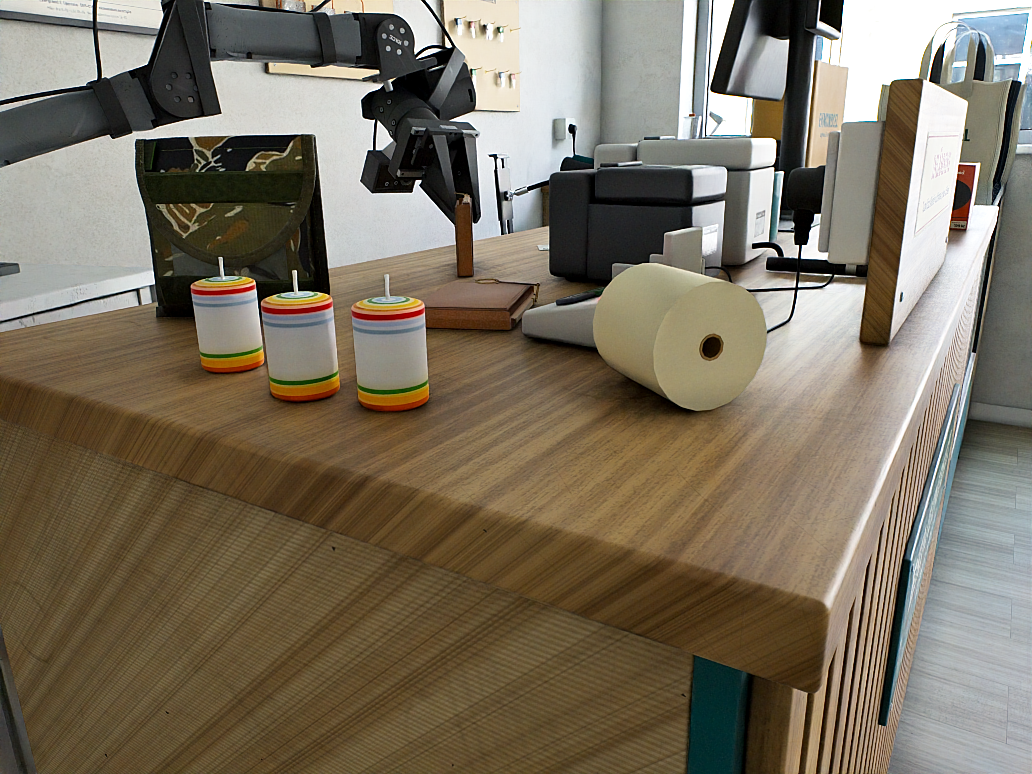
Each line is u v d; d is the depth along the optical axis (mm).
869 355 519
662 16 3293
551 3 3072
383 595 374
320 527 369
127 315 684
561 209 785
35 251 1579
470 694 359
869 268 534
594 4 3362
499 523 306
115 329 632
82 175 1636
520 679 339
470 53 2659
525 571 305
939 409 927
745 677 285
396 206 2478
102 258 1698
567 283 801
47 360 542
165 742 543
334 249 2278
